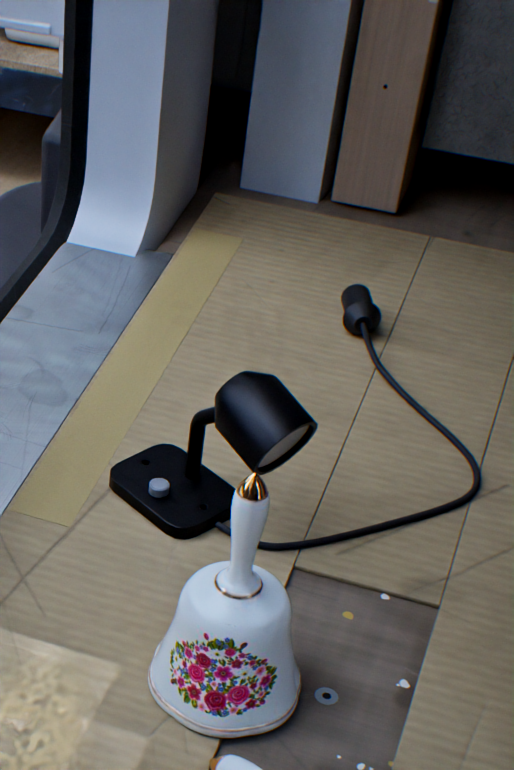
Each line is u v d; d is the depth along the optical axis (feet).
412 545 2.699
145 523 2.743
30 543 2.701
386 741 2.358
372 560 2.668
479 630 2.534
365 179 3.588
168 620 2.550
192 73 3.398
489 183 3.759
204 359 3.147
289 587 2.628
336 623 2.560
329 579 2.644
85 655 2.487
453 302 3.318
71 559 2.668
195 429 2.717
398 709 2.410
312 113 3.543
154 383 3.078
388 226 3.593
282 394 2.521
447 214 3.638
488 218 3.624
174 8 3.190
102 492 2.811
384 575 2.638
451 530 2.730
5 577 2.632
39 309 3.296
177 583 2.621
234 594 2.265
